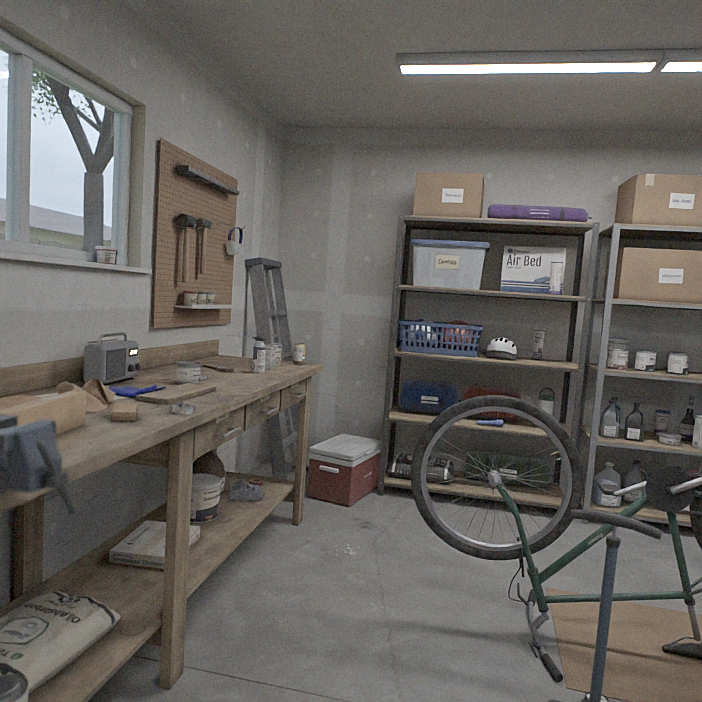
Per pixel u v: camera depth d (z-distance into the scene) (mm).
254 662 1972
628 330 3796
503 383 3985
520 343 3942
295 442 4329
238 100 3348
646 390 3801
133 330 2498
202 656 1985
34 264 1902
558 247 3846
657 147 3680
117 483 2478
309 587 2504
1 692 1270
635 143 3704
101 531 2395
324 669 1961
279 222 4222
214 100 3054
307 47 2799
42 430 967
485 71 2799
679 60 2562
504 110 3495
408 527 3248
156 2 2456
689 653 2162
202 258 2947
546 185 3833
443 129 3941
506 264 3657
